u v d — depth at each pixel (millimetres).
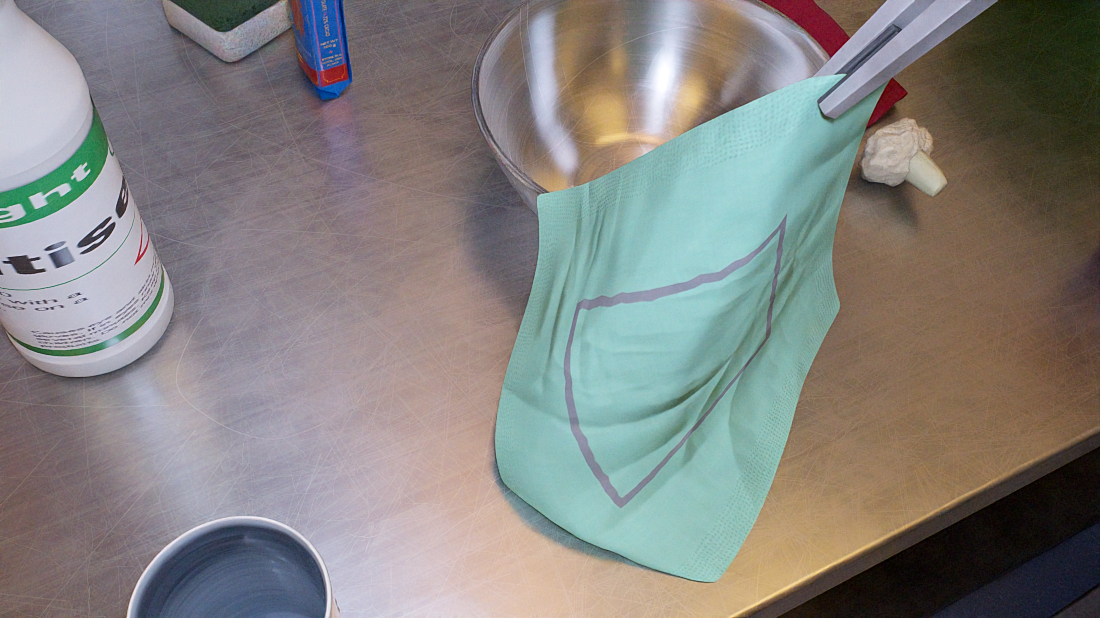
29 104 363
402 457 468
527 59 562
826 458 482
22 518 440
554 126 581
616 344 386
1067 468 1287
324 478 460
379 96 609
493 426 481
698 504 456
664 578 442
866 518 465
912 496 473
